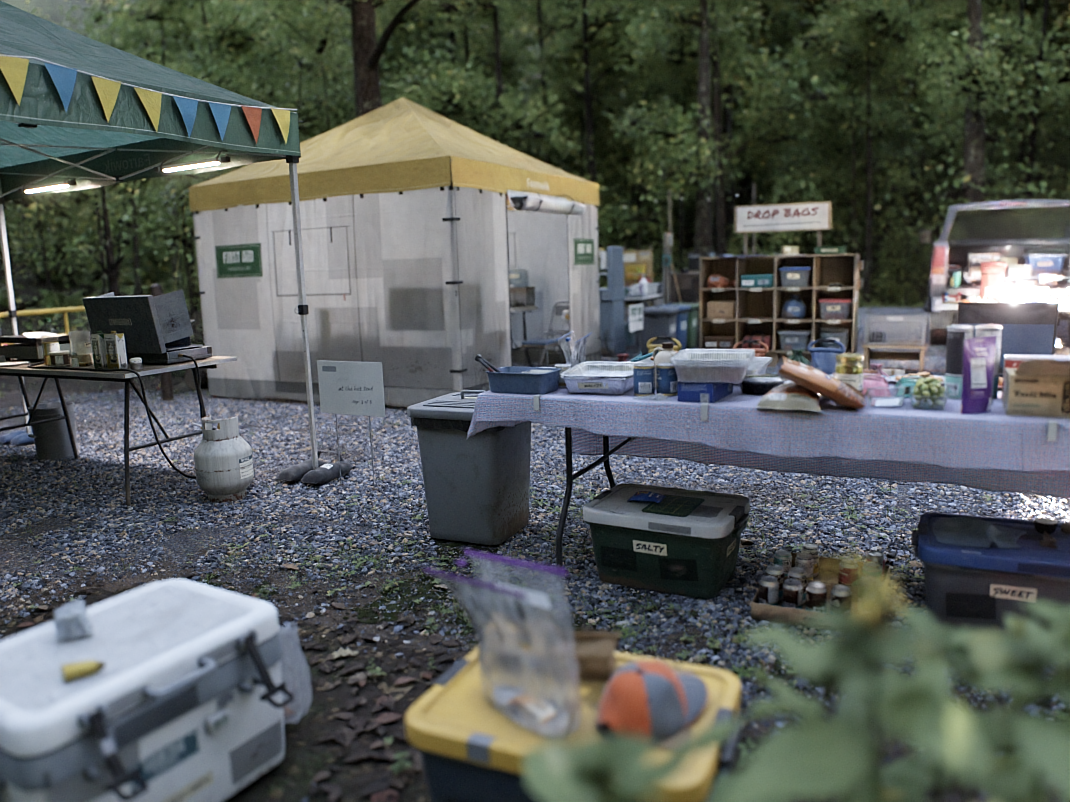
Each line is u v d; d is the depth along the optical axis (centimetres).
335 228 698.8
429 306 668.2
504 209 717.9
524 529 372.8
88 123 332.6
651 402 271.9
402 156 675.0
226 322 779.3
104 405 784.7
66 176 534.7
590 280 896.7
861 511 380.8
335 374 448.2
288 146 438.4
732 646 253.0
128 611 190.9
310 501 430.4
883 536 344.3
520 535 363.9
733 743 152.6
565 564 329.1
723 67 2548.7
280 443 580.1
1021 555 239.9
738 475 454.3
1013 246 1043.0
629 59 3069.4
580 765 76.6
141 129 355.1
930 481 306.8
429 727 156.8
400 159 664.8
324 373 451.8
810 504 396.1
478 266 682.4
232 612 189.4
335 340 719.2
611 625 271.9
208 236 772.4
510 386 298.2
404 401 696.9
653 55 2544.0
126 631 179.9
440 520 360.4
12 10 388.9
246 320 764.5
